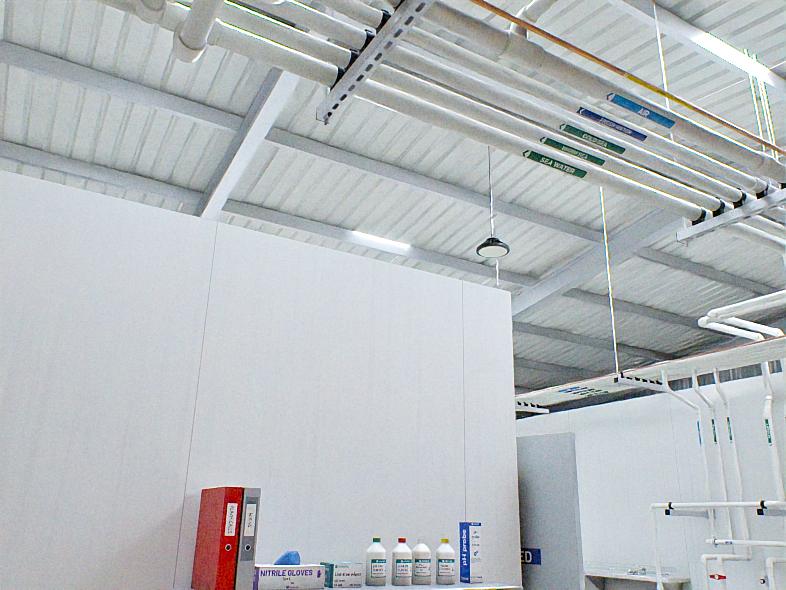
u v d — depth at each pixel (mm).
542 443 3112
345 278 2850
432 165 6725
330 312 2766
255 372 2526
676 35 4577
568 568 2863
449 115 2068
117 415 2235
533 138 2147
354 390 2723
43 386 2145
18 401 2098
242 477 2392
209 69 5379
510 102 1978
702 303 10140
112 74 5412
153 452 2261
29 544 2009
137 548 2156
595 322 10609
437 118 2053
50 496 2071
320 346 2698
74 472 2123
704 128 2122
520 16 1771
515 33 1781
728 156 2214
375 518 2614
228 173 5937
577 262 8323
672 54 5073
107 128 5949
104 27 4954
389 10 4861
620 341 11491
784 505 4316
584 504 6252
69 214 2335
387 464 2707
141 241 2440
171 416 2324
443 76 1865
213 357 2459
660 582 4889
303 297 2720
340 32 1709
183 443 2320
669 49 5040
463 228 7807
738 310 4326
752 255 8834
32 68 5057
